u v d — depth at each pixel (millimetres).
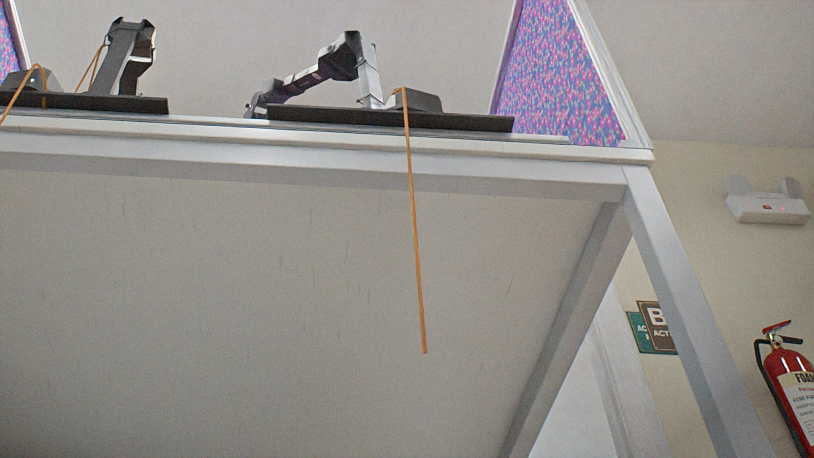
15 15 1893
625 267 2661
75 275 1259
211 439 1617
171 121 1086
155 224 1168
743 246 2762
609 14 2822
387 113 1080
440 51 2957
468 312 1290
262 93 1699
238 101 3157
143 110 1091
